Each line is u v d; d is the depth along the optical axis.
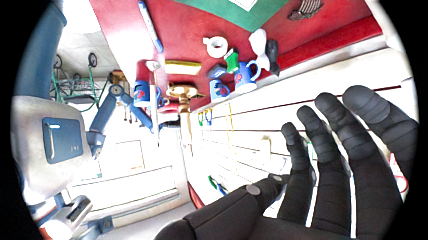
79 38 0.516
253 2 0.119
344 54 0.157
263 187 0.079
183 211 1.738
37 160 0.119
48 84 0.232
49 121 0.170
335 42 0.160
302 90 0.261
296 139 0.096
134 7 0.109
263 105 0.394
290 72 0.298
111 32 0.137
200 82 0.511
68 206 0.210
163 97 0.669
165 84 0.468
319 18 0.136
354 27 0.112
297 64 0.268
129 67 0.272
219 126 0.700
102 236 0.908
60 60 0.562
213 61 0.334
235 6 0.129
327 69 0.192
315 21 0.147
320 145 0.072
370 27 0.085
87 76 1.075
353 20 0.107
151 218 1.505
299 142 0.093
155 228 1.296
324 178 0.056
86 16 0.289
